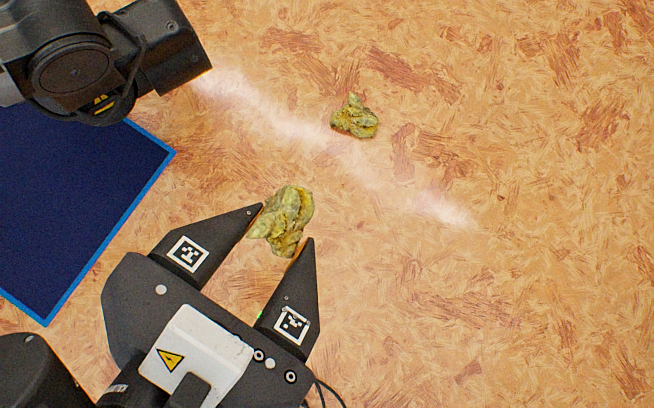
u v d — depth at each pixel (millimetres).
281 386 291
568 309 589
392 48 633
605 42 634
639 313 588
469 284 593
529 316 588
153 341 273
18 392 182
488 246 599
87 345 585
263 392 284
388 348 583
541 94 625
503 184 609
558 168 612
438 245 599
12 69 312
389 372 579
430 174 611
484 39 635
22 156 612
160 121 621
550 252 598
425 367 580
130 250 600
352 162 614
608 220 603
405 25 638
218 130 620
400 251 599
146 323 277
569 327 586
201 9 642
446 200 607
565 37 635
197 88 627
